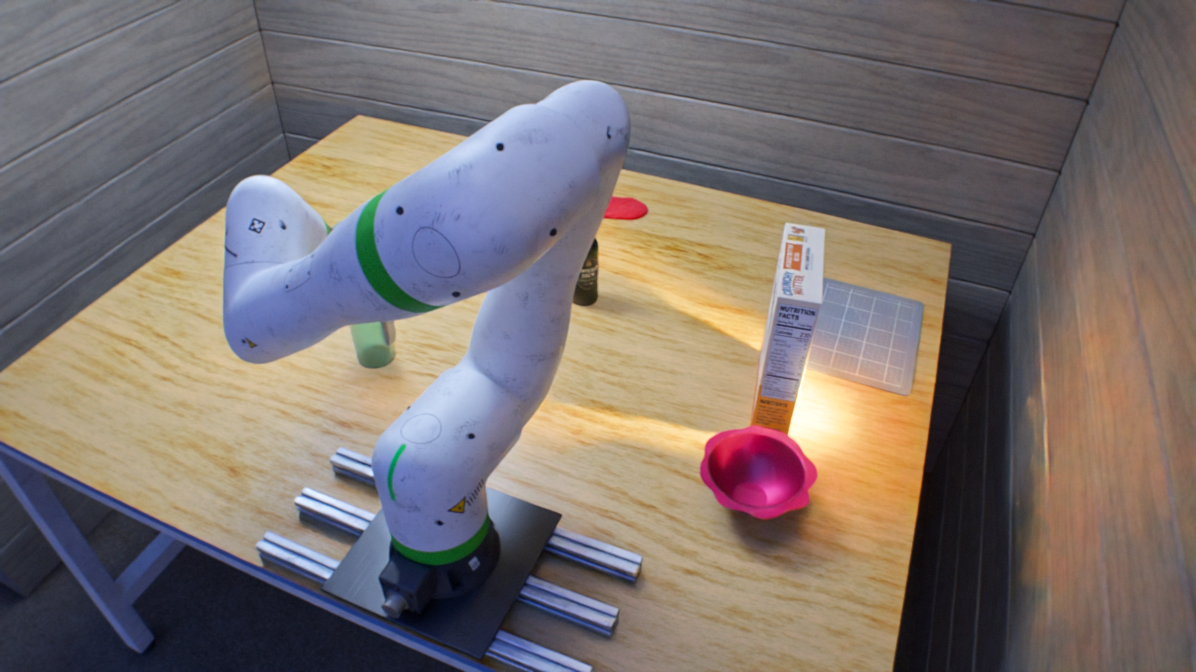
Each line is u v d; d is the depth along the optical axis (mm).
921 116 1766
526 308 945
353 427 1341
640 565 1125
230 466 1270
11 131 1674
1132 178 1212
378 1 2106
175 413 1356
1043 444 1344
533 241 673
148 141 2045
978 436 1885
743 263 1721
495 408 1007
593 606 1062
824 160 1921
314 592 1103
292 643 1950
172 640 1940
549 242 706
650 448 1318
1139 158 1198
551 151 697
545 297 933
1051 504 1215
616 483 1261
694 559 1156
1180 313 914
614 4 1875
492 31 2039
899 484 1265
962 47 1642
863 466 1293
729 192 2074
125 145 1979
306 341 902
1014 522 1390
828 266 1719
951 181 1831
